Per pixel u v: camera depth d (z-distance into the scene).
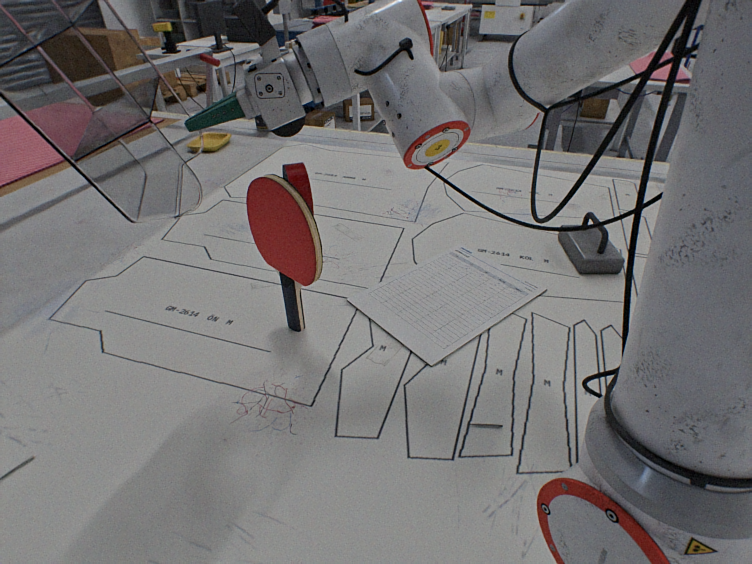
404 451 0.554
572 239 0.896
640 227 1.008
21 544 0.467
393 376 0.653
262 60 0.508
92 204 1.108
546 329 0.734
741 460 0.238
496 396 0.623
